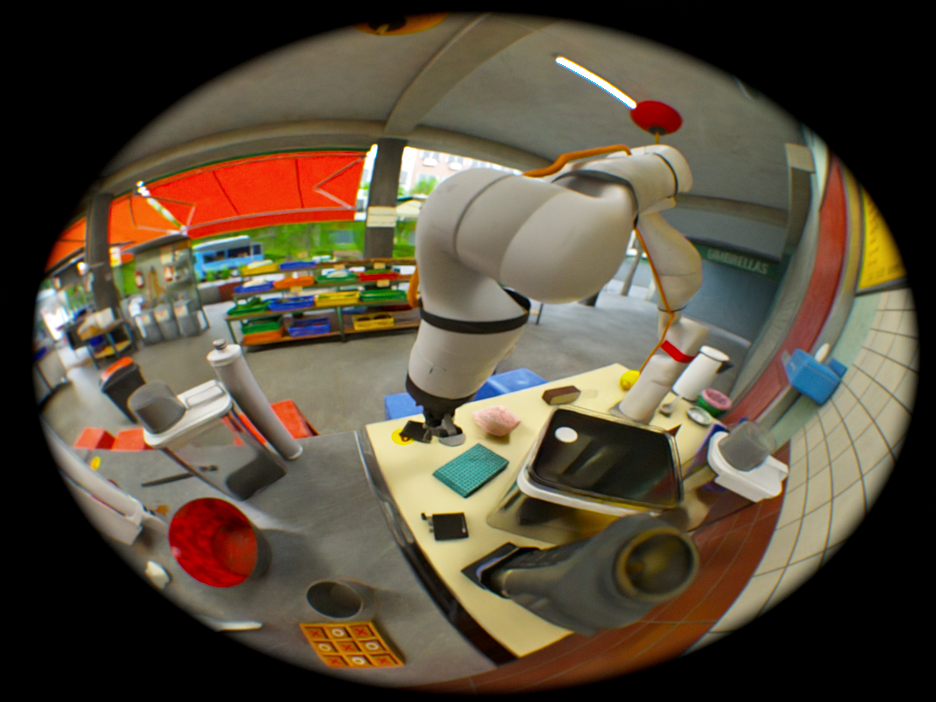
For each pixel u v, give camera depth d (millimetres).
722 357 1466
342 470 351
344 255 10842
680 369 428
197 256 5715
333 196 2947
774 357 775
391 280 2377
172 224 1600
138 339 1586
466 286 144
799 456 153
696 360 1666
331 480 325
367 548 217
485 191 79
